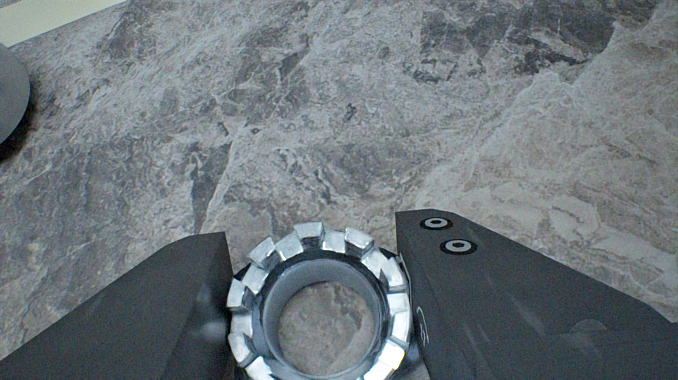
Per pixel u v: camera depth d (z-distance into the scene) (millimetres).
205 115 178
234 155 171
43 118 181
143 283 111
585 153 164
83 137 177
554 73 177
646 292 146
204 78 184
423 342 112
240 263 157
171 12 197
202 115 178
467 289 94
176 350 86
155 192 167
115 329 93
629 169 161
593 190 159
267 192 165
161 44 191
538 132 168
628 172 161
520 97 174
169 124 177
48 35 196
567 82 175
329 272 142
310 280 149
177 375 85
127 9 199
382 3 193
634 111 169
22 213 167
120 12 199
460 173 164
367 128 172
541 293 90
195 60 187
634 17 184
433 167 165
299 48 187
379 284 128
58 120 181
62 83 187
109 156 174
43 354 88
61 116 181
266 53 187
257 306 128
